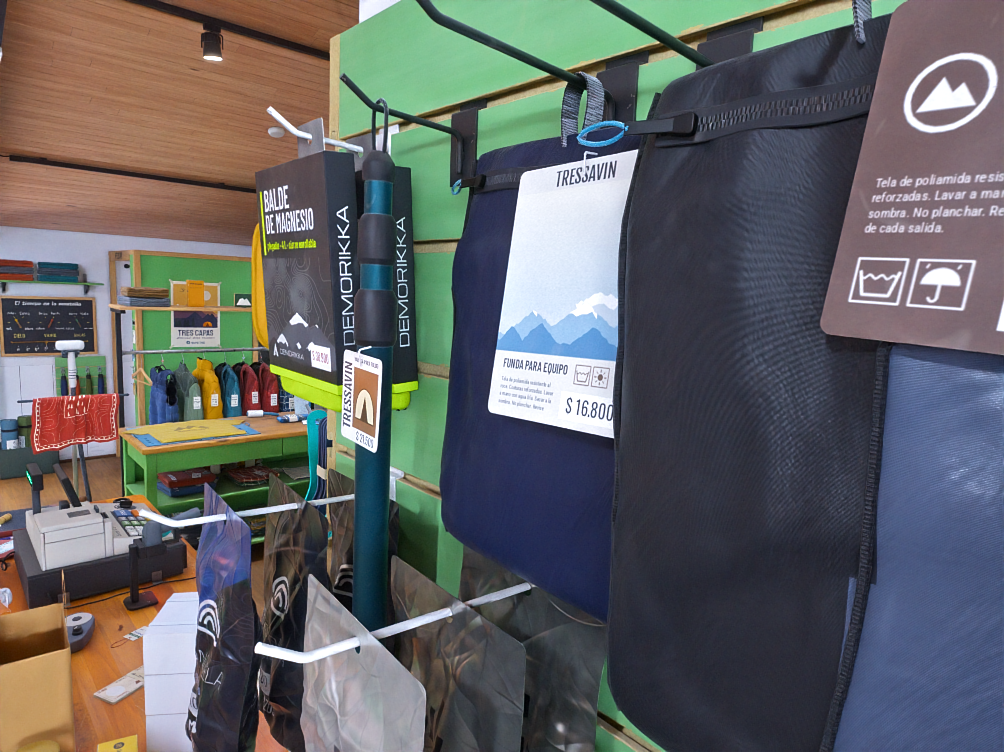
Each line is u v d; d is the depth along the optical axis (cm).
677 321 24.2
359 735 30.6
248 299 482.7
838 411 19.9
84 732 131.9
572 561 34.2
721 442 22.8
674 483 24.2
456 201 48.3
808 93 21.0
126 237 626.8
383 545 45.6
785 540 20.9
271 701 51.2
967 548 17.3
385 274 42.9
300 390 53.8
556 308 33.3
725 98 23.2
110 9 314.3
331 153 45.2
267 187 53.7
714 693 23.4
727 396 22.5
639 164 26.8
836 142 20.5
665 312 24.7
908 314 17.7
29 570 179.0
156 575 197.4
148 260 550.7
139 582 194.7
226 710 45.9
